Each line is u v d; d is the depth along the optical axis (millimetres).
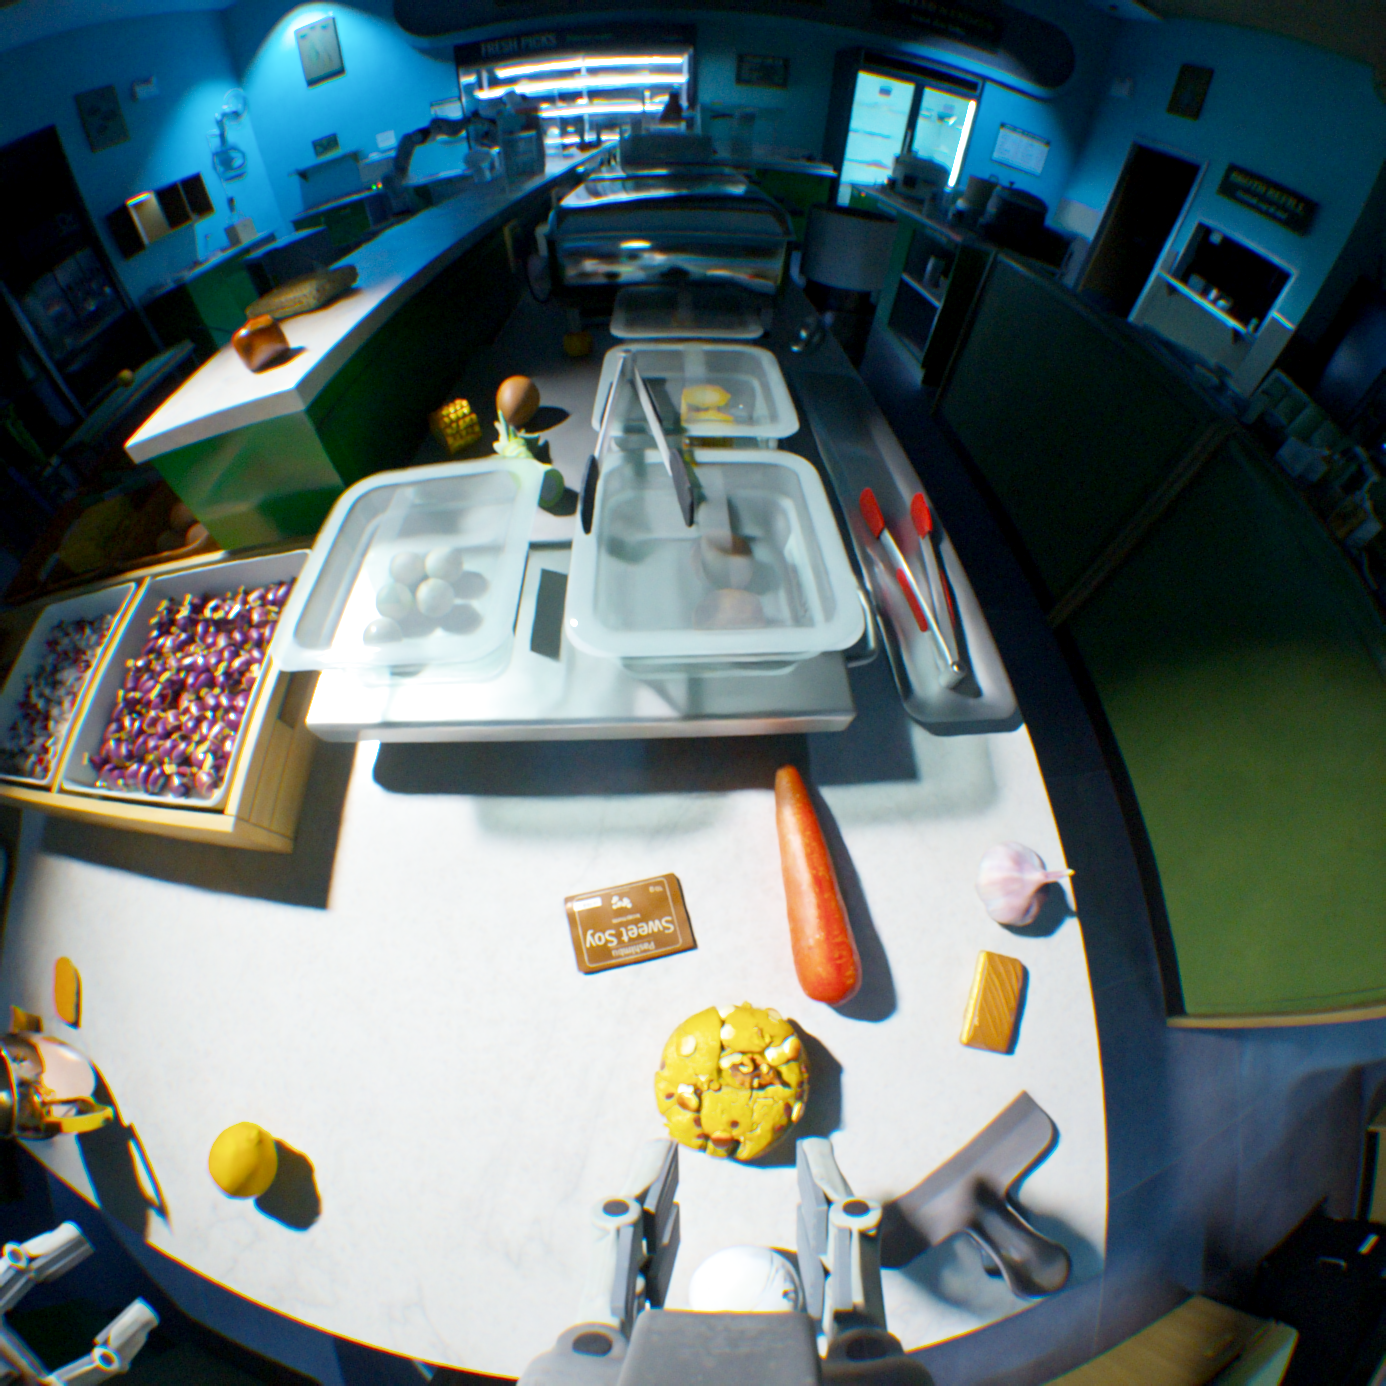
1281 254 1306
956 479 1845
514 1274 176
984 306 1509
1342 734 512
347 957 269
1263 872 672
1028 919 271
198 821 241
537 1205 203
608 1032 261
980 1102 235
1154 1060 806
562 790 337
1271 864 655
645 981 278
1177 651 959
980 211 1622
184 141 1412
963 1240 186
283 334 287
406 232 554
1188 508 871
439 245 464
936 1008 268
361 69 1895
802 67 2400
